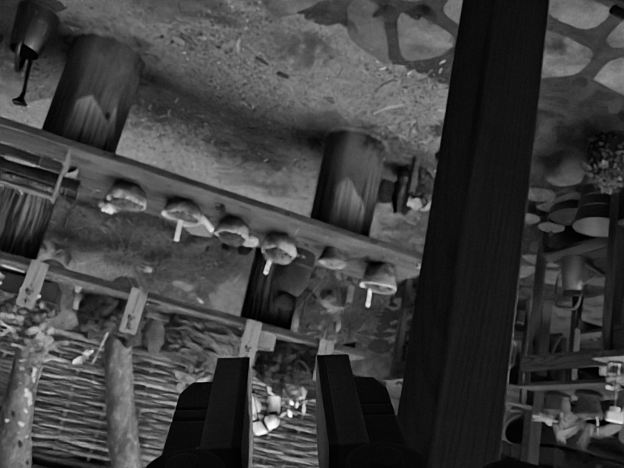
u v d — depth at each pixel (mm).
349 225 2610
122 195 2347
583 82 2117
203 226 2572
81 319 3671
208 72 2551
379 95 2453
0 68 2885
